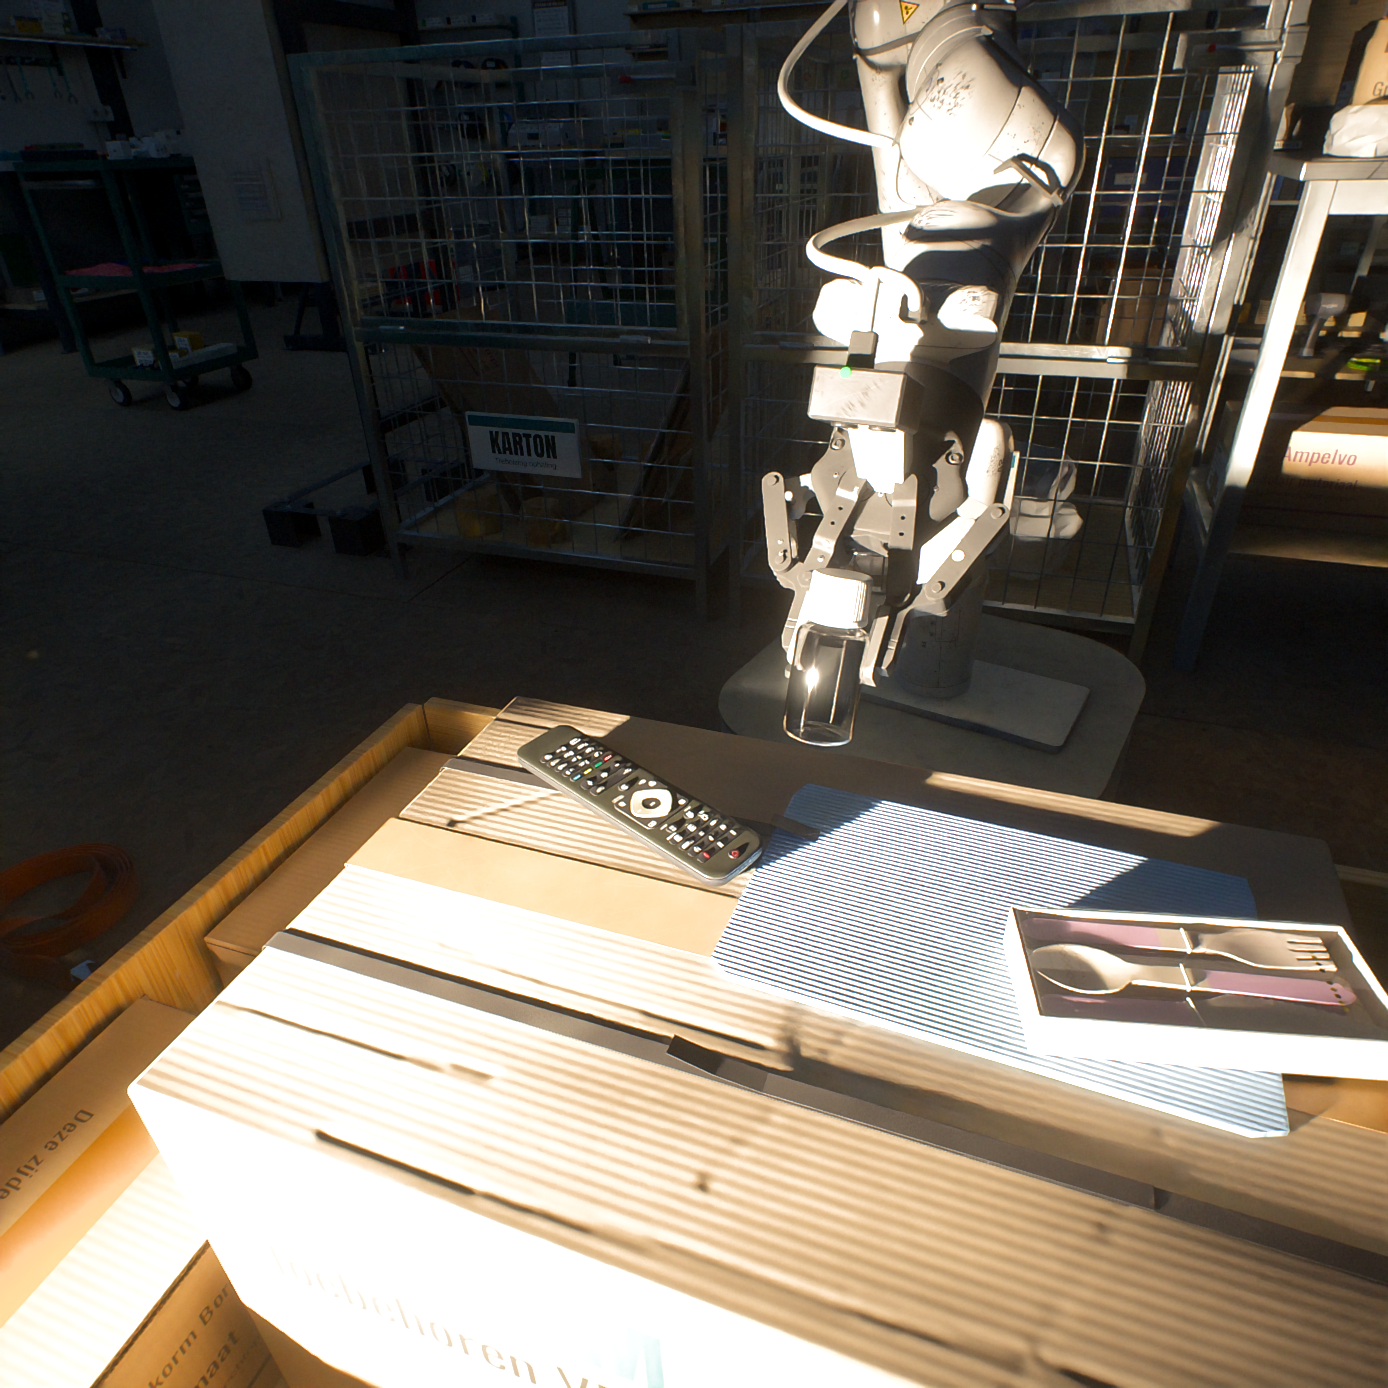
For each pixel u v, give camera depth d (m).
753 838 0.582
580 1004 0.500
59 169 3.289
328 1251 0.478
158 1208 0.596
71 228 5.407
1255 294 4.907
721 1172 0.417
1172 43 1.770
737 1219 0.399
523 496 2.203
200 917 0.819
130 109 5.628
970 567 0.456
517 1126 0.439
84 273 3.629
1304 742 1.556
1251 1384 0.342
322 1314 0.530
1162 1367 0.348
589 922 0.552
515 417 1.897
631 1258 0.386
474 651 1.911
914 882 0.568
